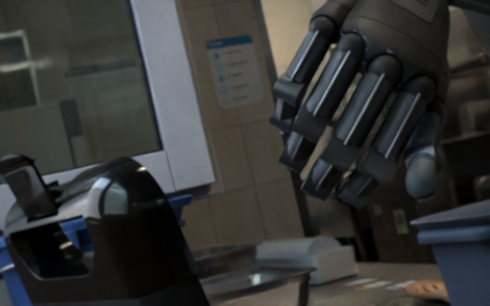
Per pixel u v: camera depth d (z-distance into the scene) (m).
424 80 0.571
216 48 3.970
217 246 2.000
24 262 0.653
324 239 8.752
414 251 6.220
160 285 0.517
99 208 0.522
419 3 0.616
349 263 1.755
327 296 1.560
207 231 3.874
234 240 3.907
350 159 0.561
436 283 1.324
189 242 3.844
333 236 7.704
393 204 6.426
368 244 8.847
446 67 0.614
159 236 0.516
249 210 3.942
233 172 3.937
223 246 1.963
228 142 3.944
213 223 3.886
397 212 6.387
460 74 6.143
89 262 0.595
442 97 0.605
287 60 8.829
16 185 0.607
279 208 3.986
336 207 7.522
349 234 7.387
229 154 3.940
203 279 1.667
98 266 0.546
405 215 6.236
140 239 0.515
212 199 3.895
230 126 3.954
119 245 0.518
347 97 6.724
